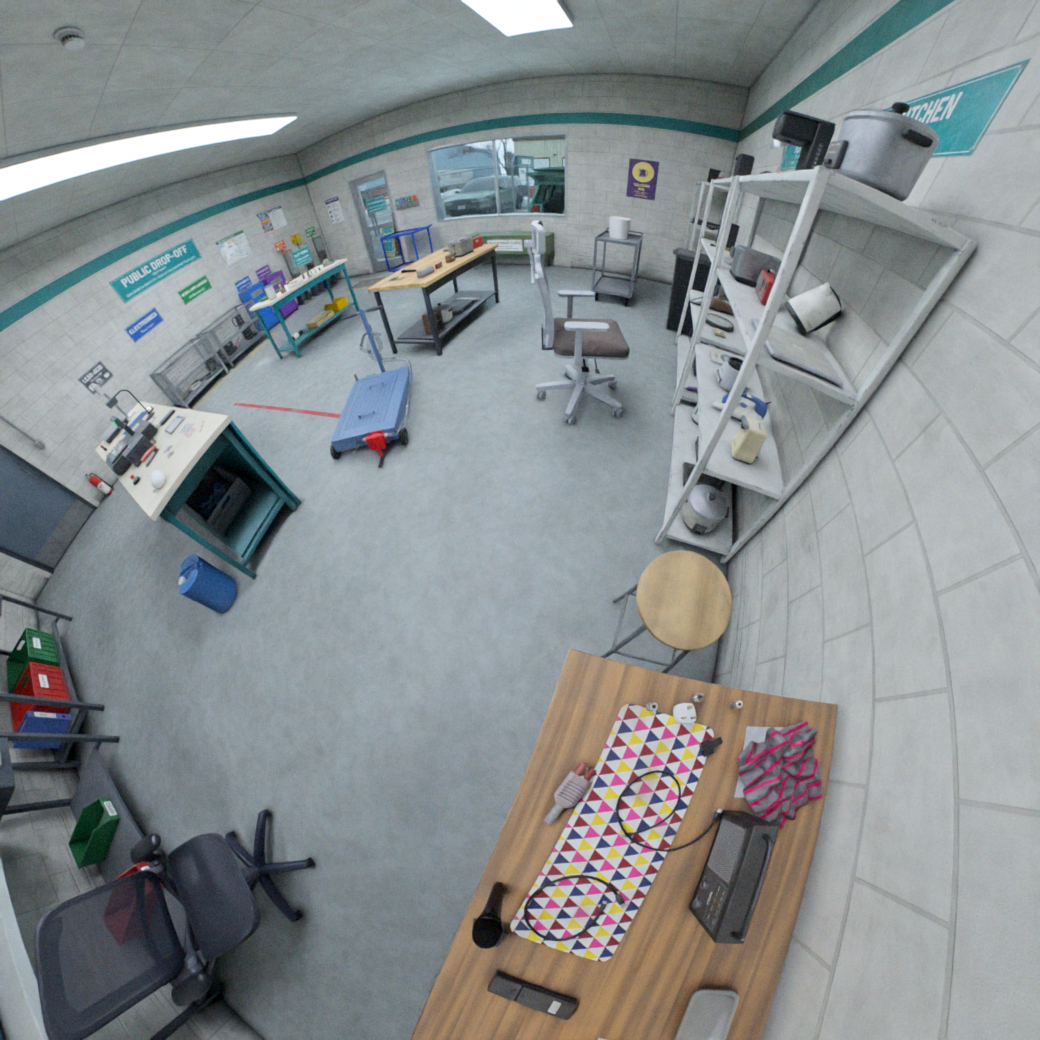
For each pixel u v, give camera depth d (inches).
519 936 13.10
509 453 84.56
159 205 62.18
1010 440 8.51
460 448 86.19
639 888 14.94
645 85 65.37
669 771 20.23
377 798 43.93
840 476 31.22
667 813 18.32
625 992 9.66
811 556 35.25
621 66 56.99
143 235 63.65
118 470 42.60
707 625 35.93
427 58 46.88
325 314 134.10
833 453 33.29
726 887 11.86
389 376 96.00
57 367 52.62
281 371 124.36
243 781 41.24
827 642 26.94
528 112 88.93
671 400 95.70
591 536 71.69
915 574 16.71
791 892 12.32
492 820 42.95
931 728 10.63
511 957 11.97
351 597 65.37
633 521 73.31
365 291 175.95
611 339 71.61
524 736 51.43
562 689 24.56
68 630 52.38
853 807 13.61
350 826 40.10
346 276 131.93
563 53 50.42
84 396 69.29
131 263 65.54
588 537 71.59
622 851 16.93
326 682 55.45
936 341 14.33
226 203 93.39
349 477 83.05
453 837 40.85
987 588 9.58
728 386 57.51
